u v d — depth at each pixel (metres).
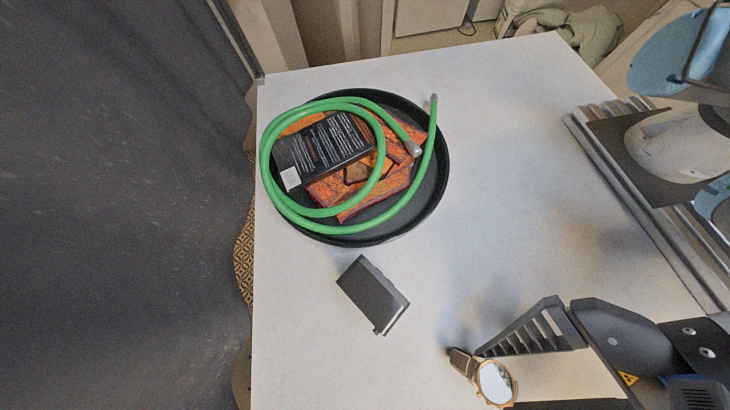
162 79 0.253
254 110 1.185
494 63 0.546
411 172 0.374
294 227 0.347
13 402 0.109
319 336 0.311
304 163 0.351
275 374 0.294
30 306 0.129
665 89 0.252
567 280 0.336
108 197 0.190
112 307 0.167
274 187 0.368
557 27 1.588
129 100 0.201
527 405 0.237
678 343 0.162
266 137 0.397
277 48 0.907
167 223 0.245
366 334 0.311
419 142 0.382
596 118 0.423
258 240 0.370
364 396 0.283
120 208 0.199
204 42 0.381
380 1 0.971
